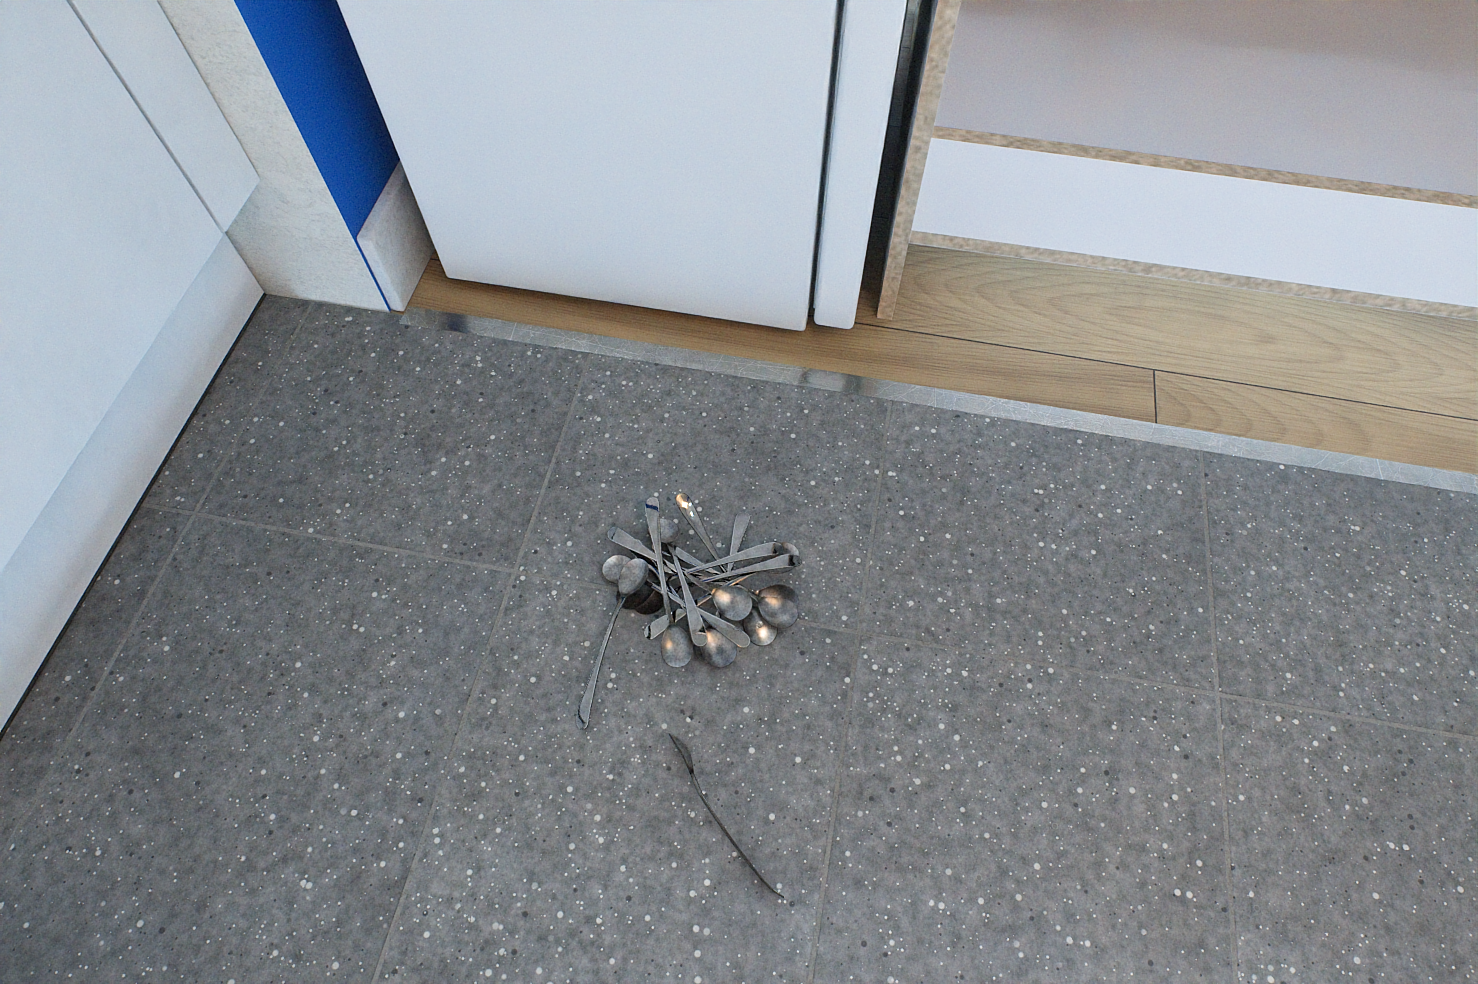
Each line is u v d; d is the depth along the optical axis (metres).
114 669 0.724
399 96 0.724
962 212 0.790
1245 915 0.655
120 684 0.718
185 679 0.721
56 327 0.600
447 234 0.856
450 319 0.910
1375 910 0.659
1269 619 0.772
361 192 0.826
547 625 0.753
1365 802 0.697
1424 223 0.725
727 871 0.662
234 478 0.814
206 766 0.688
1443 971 0.640
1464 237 0.730
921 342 0.911
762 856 0.668
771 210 0.761
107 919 0.634
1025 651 0.752
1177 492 0.832
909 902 0.654
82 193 0.602
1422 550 0.808
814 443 0.848
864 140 0.684
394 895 0.647
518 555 0.784
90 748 0.692
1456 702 0.739
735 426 0.855
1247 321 0.937
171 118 0.667
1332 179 0.718
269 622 0.747
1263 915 0.655
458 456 0.831
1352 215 0.729
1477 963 0.643
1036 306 0.939
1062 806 0.691
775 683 0.733
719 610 0.743
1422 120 0.914
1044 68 0.939
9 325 0.566
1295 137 0.895
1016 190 0.761
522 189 0.789
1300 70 0.949
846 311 0.852
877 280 0.951
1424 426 0.876
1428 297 0.789
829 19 0.606
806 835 0.676
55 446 0.614
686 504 0.767
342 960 0.626
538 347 0.896
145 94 0.640
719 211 0.772
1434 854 0.679
